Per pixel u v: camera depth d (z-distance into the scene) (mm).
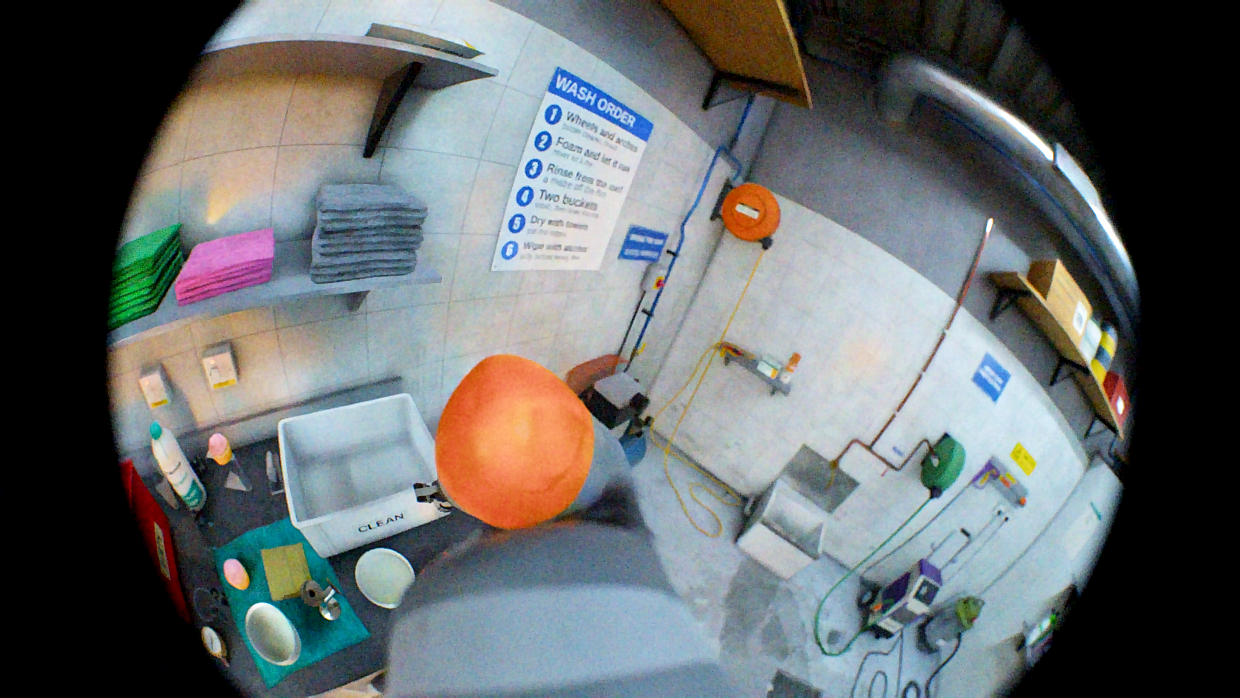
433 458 618
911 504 1516
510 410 190
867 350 1653
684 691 55
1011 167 718
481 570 84
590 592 84
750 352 2114
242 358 380
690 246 1819
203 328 261
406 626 64
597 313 1476
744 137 1577
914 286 1404
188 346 226
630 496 229
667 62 868
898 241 1412
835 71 1299
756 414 2157
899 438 1571
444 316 857
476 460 175
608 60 722
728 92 1216
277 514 365
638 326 1867
